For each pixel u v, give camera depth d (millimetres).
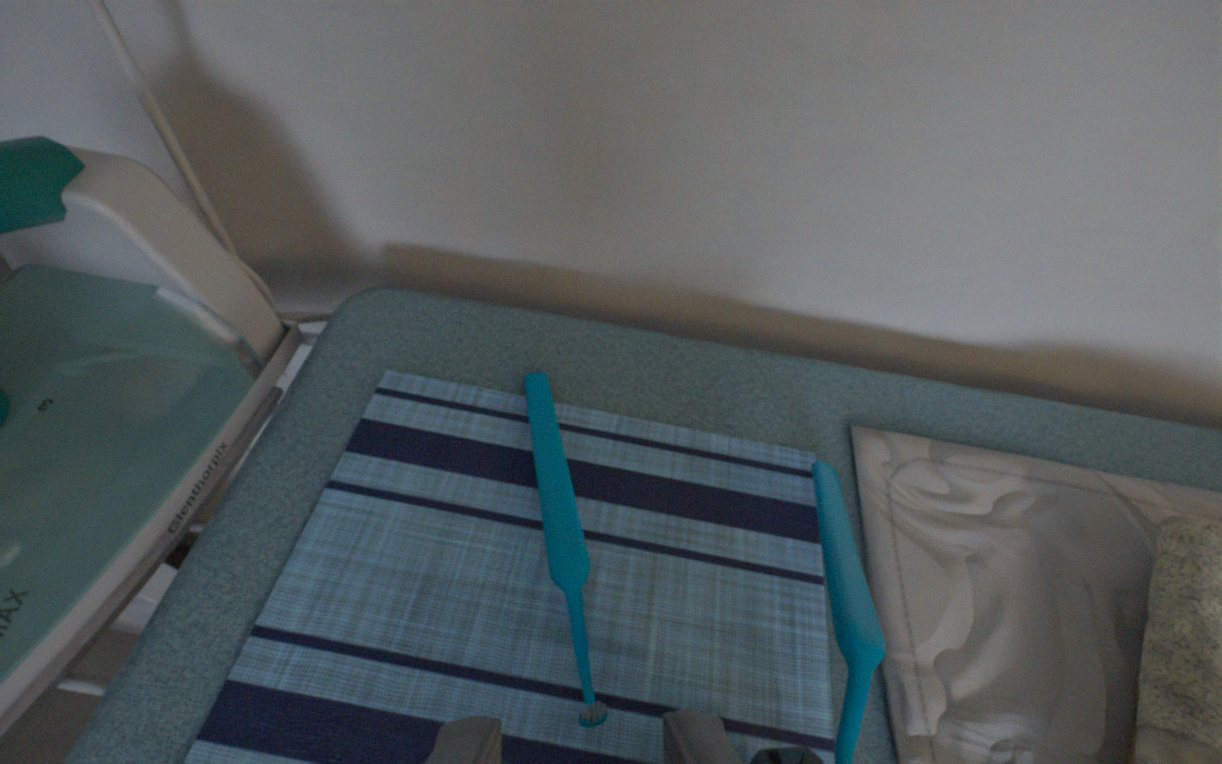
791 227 328
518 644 227
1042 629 253
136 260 234
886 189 301
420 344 313
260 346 289
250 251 407
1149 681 228
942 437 314
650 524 263
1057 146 271
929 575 261
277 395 297
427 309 329
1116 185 283
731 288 373
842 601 199
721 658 232
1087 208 294
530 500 264
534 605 237
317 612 226
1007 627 252
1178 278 321
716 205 323
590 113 289
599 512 264
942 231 317
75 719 888
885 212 312
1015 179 287
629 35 257
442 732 118
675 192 320
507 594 238
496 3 254
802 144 287
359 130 315
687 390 314
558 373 312
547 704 216
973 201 300
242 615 224
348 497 255
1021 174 285
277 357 293
